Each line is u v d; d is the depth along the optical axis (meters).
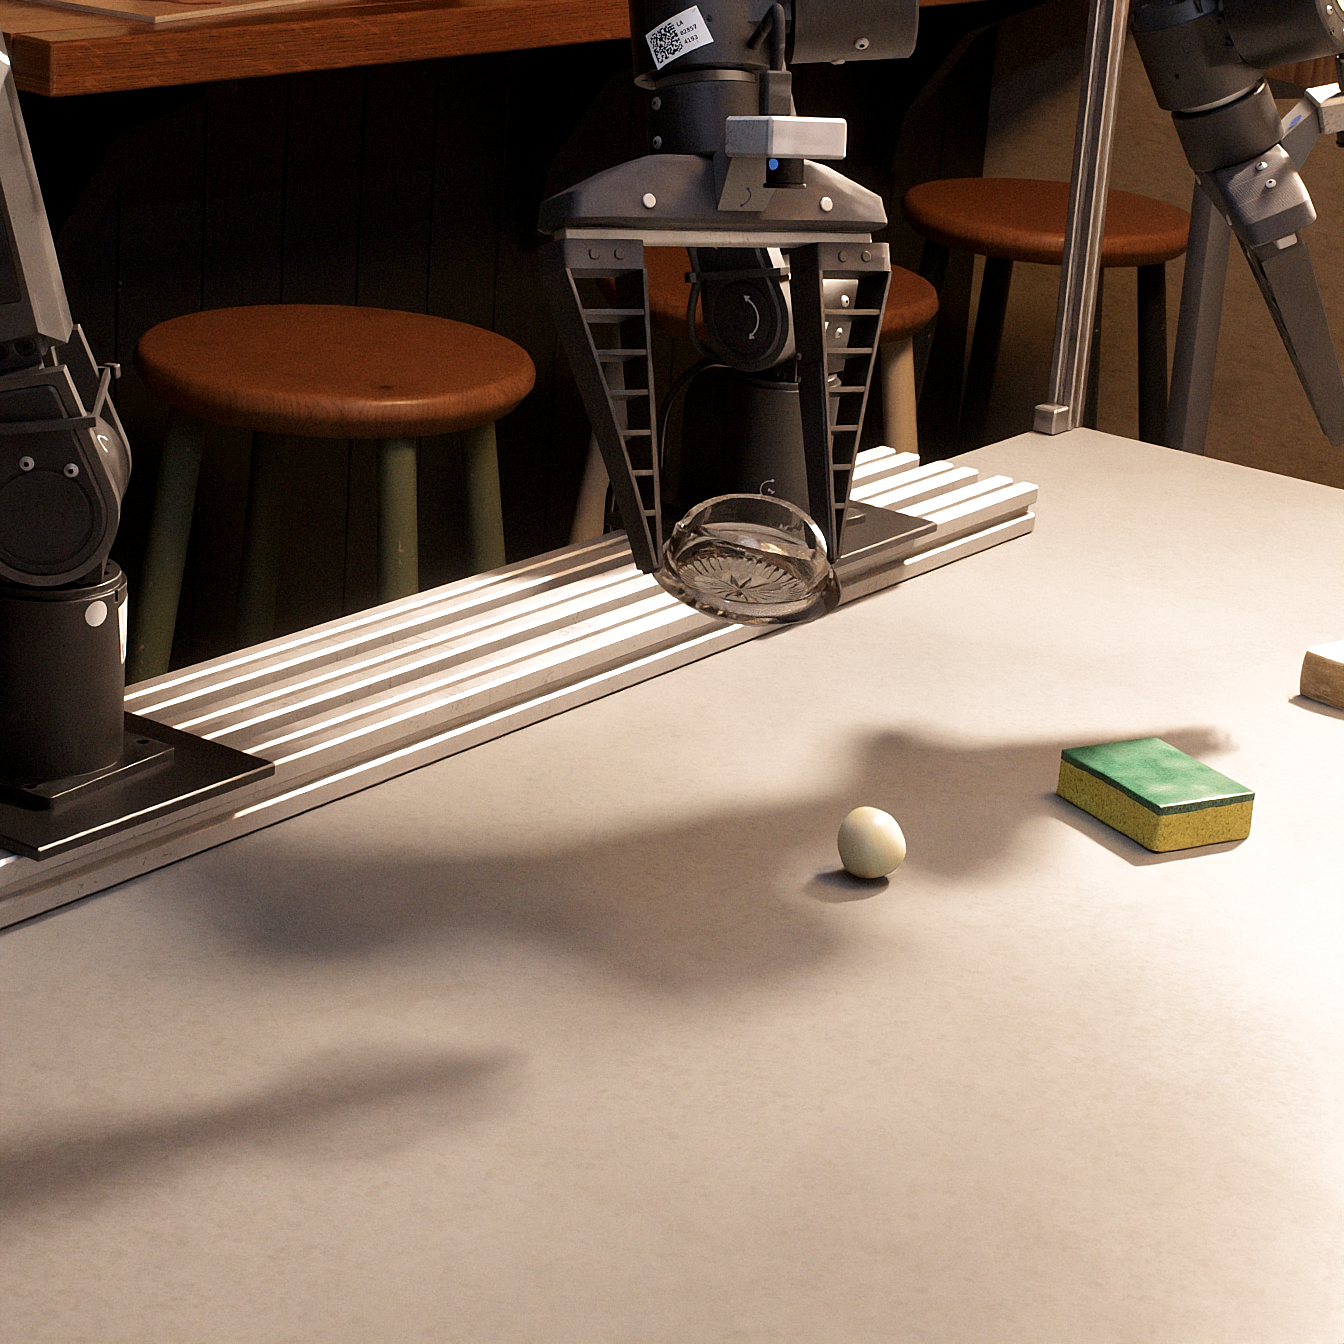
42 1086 1.187
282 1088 1.200
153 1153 1.146
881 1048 1.274
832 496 1.340
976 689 1.696
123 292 2.748
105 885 1.357
